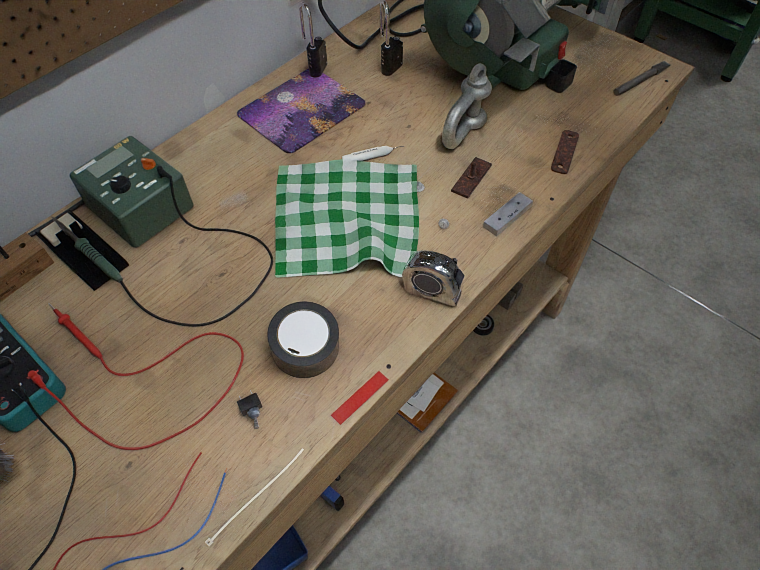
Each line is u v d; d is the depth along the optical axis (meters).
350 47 1.272
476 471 1.681
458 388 1.581
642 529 1.593
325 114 1.149
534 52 1.045
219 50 1.125
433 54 1.257
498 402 1.794
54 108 0.943
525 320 1.694
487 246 0.978
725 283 2.026
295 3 1.197
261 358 0.868
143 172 0.965
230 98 1.212
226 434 0.805
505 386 1.823
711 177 2.297
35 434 0.806
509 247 0.976
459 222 1.006
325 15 1.190
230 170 1.075
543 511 1.620
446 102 1.173
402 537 1.586
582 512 1.618
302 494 0.814
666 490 1.649
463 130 1.101
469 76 1.065
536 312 1.708
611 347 1.894
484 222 0.989
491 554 1.561
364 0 1.352
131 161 0.979
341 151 1.100
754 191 2.257
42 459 0.787
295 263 0.958
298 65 1.239
